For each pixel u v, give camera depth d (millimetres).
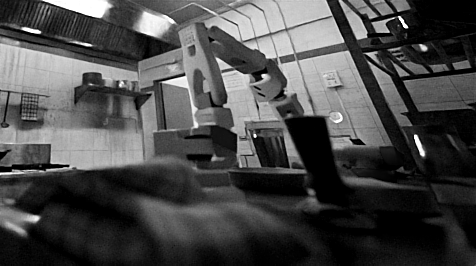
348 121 2919
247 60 502
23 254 216
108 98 3406
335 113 2966
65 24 3168
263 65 501
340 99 3012
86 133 3042
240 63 528
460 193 349
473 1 872
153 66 5286
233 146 409
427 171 506
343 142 2904
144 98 3552
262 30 3878
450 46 1222
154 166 178
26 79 2838
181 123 5213
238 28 4120
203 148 396
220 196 325
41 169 2257
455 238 222
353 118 2915
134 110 3599
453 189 354
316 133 283
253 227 158
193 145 399
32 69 2920
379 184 302
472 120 950
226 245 141
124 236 147
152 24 3160
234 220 158
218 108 421
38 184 232
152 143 4845
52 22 3080
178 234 134
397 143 1021
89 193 203
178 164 210
